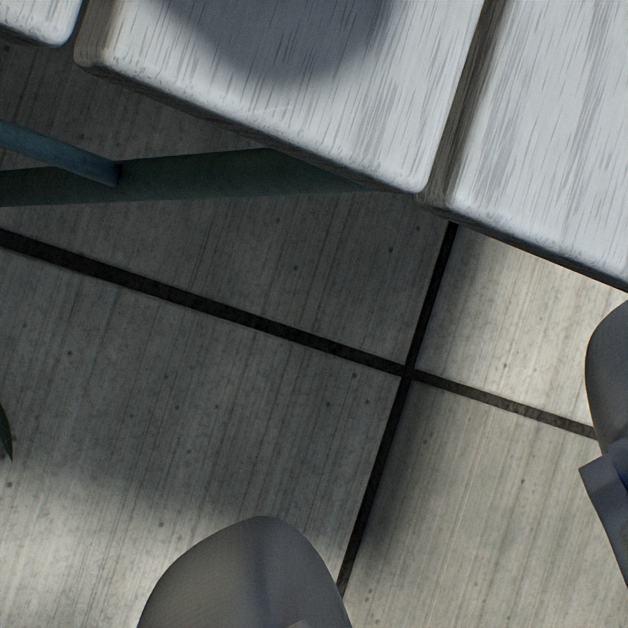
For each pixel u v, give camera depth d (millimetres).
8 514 1015
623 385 154
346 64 248
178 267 1057
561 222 277
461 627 1237
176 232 1053
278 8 240
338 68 248
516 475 1247
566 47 272
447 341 1190
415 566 1203
